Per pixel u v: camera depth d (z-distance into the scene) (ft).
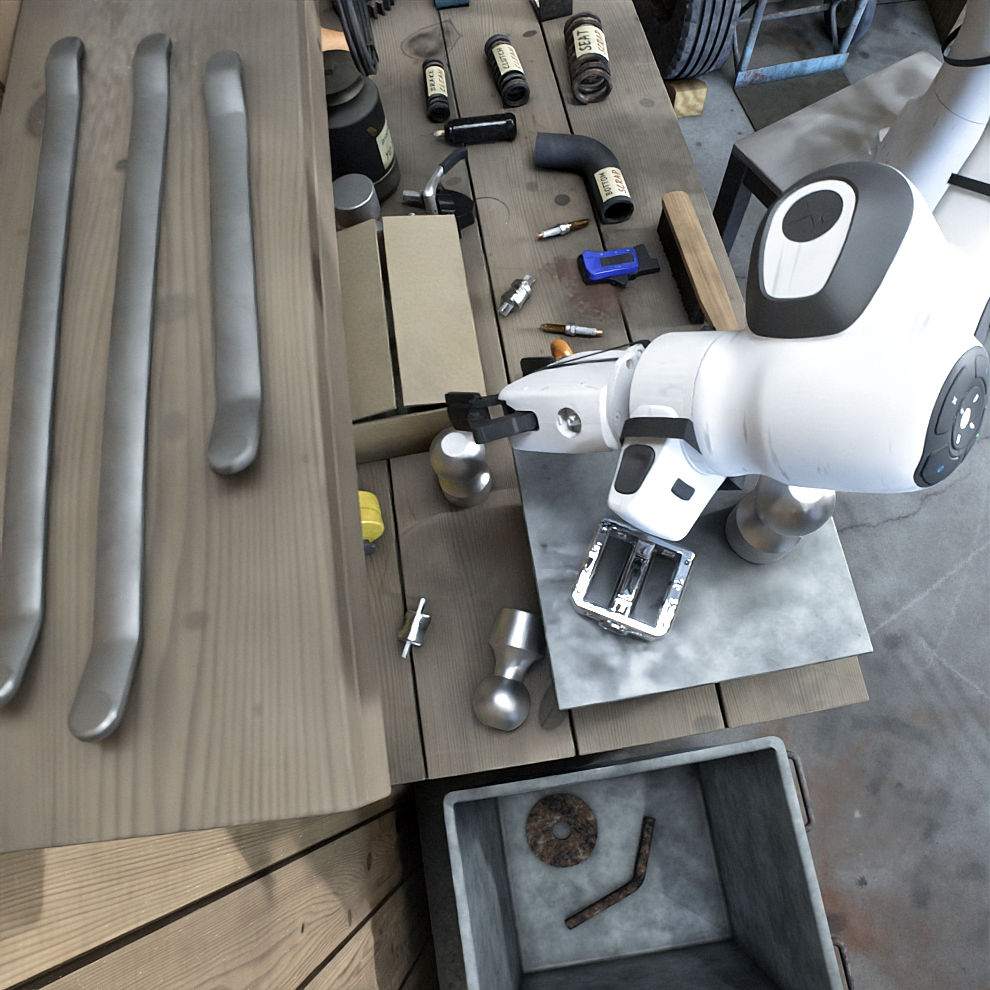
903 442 0.999
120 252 1.276
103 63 1.501
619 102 3.243
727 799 4.088
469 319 2.491
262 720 1.001
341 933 2.857
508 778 4.931
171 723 1.008
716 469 1.311
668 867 4.544
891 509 5.354
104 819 0.969
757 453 1.194
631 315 2.848
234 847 2.064
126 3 1.569
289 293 1.242
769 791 3.339
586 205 3.049
